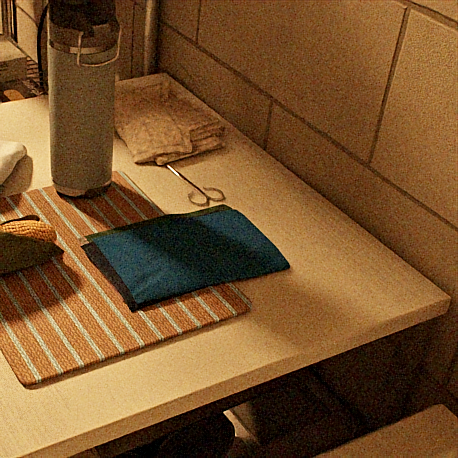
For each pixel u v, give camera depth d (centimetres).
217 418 132.2
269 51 114.8
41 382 82.3
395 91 95.9
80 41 92.0
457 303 96.2
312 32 105.9
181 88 135.5
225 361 85.8
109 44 95.4
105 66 96.5
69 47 94.1
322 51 105.2
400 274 98.7
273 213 107.8
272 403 139.5
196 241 99.1
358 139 103.6
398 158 98.4
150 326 88.7
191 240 99.2
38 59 184.4
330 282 96.9
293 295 94.7
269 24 113.2
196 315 90.4
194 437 131.9
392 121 97.6
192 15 129.6
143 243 98.4
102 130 101.5
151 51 139.3
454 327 97.6
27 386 81.8
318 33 104.9
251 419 147.5
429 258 98.3
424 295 95.7
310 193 112.0
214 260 96.3
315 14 104.5
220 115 130.1
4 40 178.8
